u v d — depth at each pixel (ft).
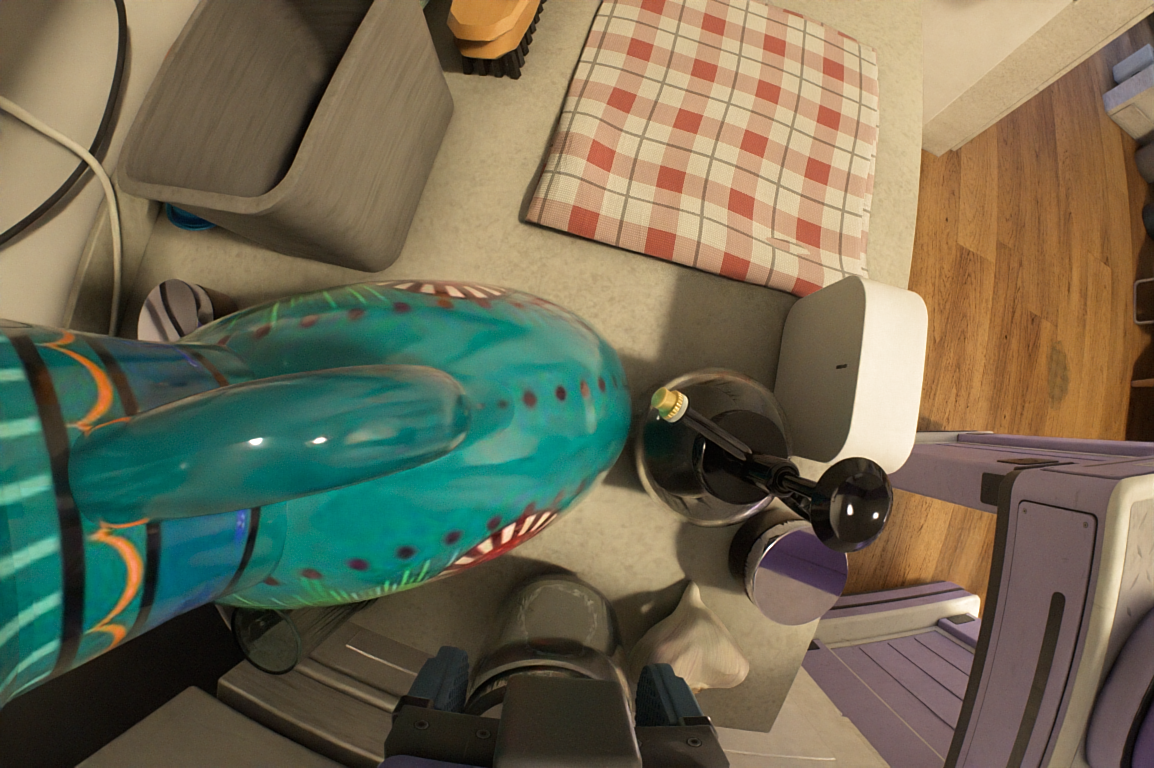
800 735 1.099
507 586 0.877
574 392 0.370
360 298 0.317
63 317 0.744
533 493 0.341
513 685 0.334
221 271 0.915
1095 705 0.718
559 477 0.359
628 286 0.925
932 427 3.918
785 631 0.877
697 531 0.891
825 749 1.033
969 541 3.836
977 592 3.794
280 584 0.261
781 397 0.866
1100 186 4.220
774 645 0.874
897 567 3.810
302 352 0.265
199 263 0.915
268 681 0.755
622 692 0.341
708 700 0.862
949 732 1.826
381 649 1.040
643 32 0.955
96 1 0.536
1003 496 1.221
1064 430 3.944
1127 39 4.556
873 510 0.335
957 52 2.499
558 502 0.379
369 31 0.516
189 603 0.177
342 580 0.278
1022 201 4.142
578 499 0.422
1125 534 0.760
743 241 0.886
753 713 0.860
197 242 0.919
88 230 0.754
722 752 0.339
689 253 0.890
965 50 2.444
